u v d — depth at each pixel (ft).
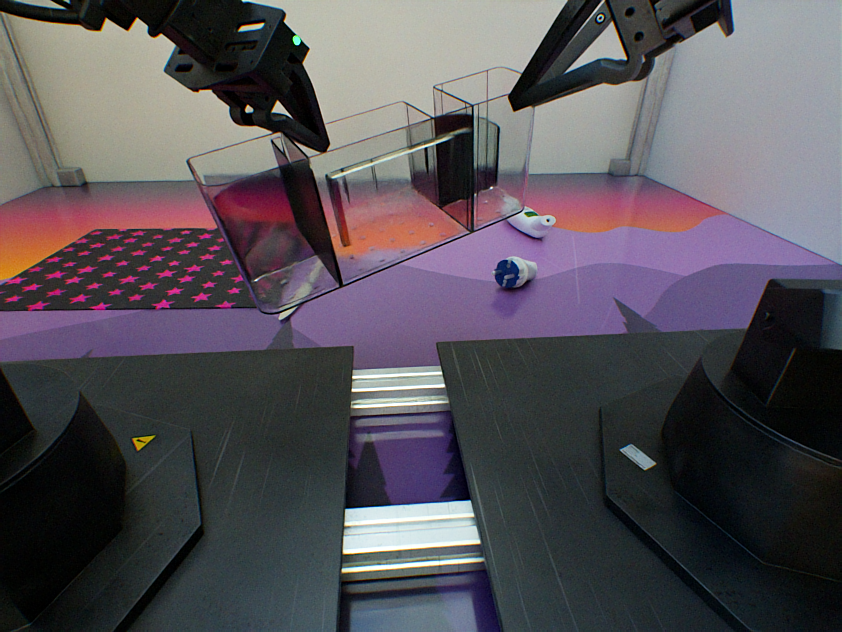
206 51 1.002
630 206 3.115
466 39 3.388
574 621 0.734
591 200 3.239
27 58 3.224
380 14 3.267
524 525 0.883
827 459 0.684
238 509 0.913
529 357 1.368
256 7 0.979
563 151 3.857
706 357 0.902
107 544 0.814
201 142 3.590
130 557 0.795
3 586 0.657
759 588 0.750
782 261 2.300
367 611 0.860
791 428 0.732
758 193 2.730
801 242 2.466
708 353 0.914
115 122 3.470
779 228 2.598
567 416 1.147
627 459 0.987
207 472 0.993
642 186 3.578
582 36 0.963
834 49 2.249
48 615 0.713
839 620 0.708
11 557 0.659
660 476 0.948
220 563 0.816
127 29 0.964
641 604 0.757
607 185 3.604
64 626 0.700
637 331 1.722
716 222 2.825
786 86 2.517
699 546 0.814
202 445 1.061
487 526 0.881
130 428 1.067
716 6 0.802
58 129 3.462
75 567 0.761
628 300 1.937
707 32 3.088
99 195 3.337
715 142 3.057
